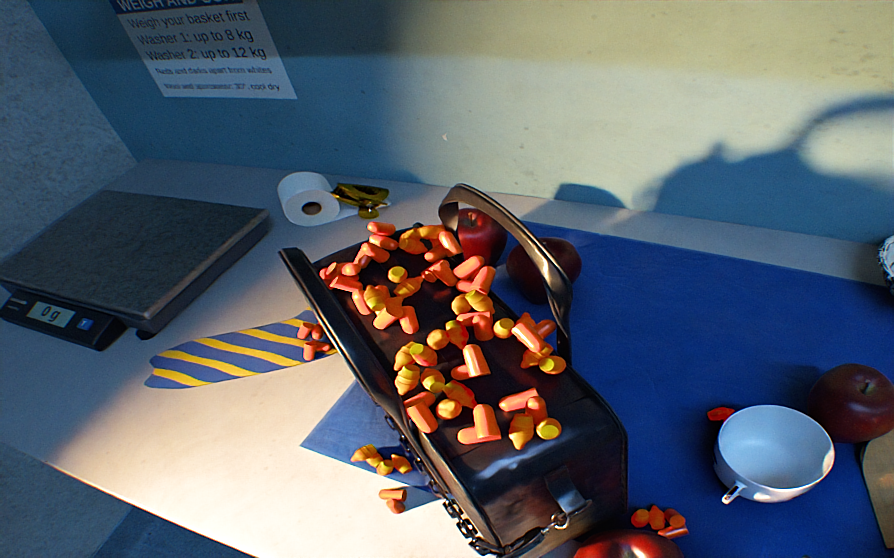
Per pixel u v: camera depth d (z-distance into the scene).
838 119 0.588
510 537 0.384
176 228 0.768
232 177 0.962
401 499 0.500
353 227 0.818
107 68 0.872
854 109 0.572
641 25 0.572
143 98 0.912
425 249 0.464
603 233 0.762
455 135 0.785
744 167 0.682
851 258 0.693
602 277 0.699
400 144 0.832
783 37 0.533
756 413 0.491
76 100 0.925
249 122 0.888
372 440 0.557
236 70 0.797
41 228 0.943
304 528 0.495
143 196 0.845
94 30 0.802
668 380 0.581
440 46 0.669
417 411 0.334
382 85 0.747
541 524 0.393
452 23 0.636
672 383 0.578
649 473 0.509
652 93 0.638
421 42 0.671
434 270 0.425
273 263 0.773
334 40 0.704
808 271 0.680
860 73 0.537
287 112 0.843
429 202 0.848
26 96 0.842
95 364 0.662
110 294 0.675
